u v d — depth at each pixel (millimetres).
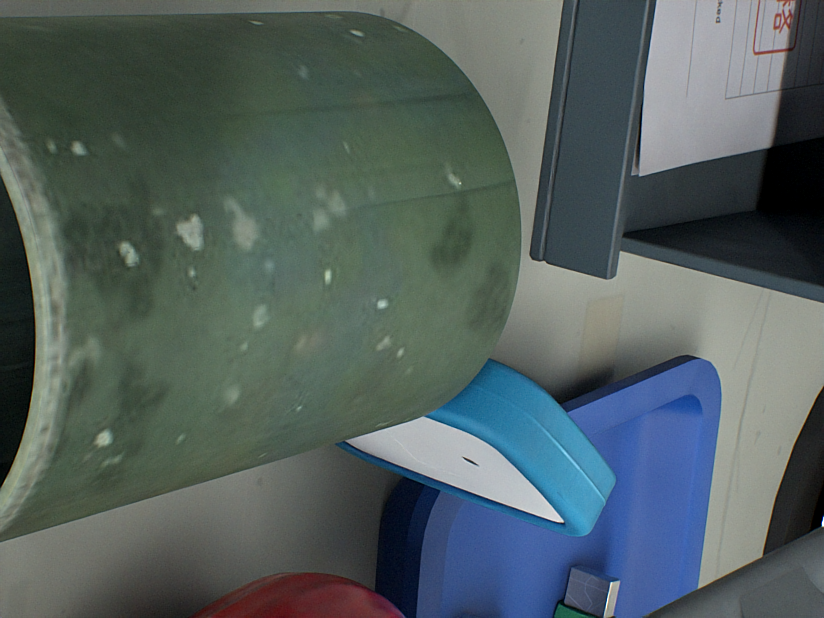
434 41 377
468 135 283
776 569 79
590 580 460
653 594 483
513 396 314
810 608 77
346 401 271
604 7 403
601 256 411
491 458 328
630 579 484
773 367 543
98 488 239
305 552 385
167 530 349
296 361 254
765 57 475
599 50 405
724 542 546
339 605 334
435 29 376
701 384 459
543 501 338
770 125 487
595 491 338
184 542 354
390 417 291
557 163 416
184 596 358
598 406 421
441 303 277
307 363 256
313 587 338
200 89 247
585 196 412
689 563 479
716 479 531
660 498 475
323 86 265
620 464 473
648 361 482
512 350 429
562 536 460
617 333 465
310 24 283
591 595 460
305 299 251
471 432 314
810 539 79
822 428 567
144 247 228
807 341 557
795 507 565
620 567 483
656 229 455
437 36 377
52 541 326
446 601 425
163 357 232
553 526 349
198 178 237
